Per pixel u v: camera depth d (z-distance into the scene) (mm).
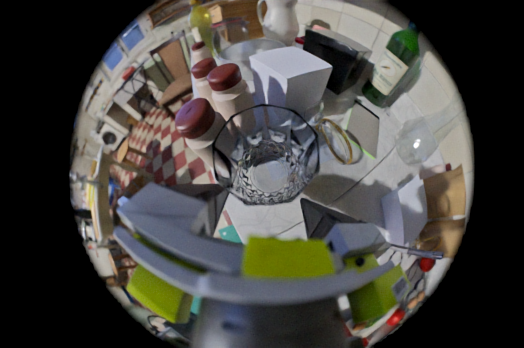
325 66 126
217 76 93
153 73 887
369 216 154
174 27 600
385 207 148
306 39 155
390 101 207
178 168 1098
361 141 184
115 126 903
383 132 198
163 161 1129
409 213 97
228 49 200
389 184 167
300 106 184
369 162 179
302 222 161
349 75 166
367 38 142
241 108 136
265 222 160
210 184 96
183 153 1144
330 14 155
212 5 223
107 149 1203
